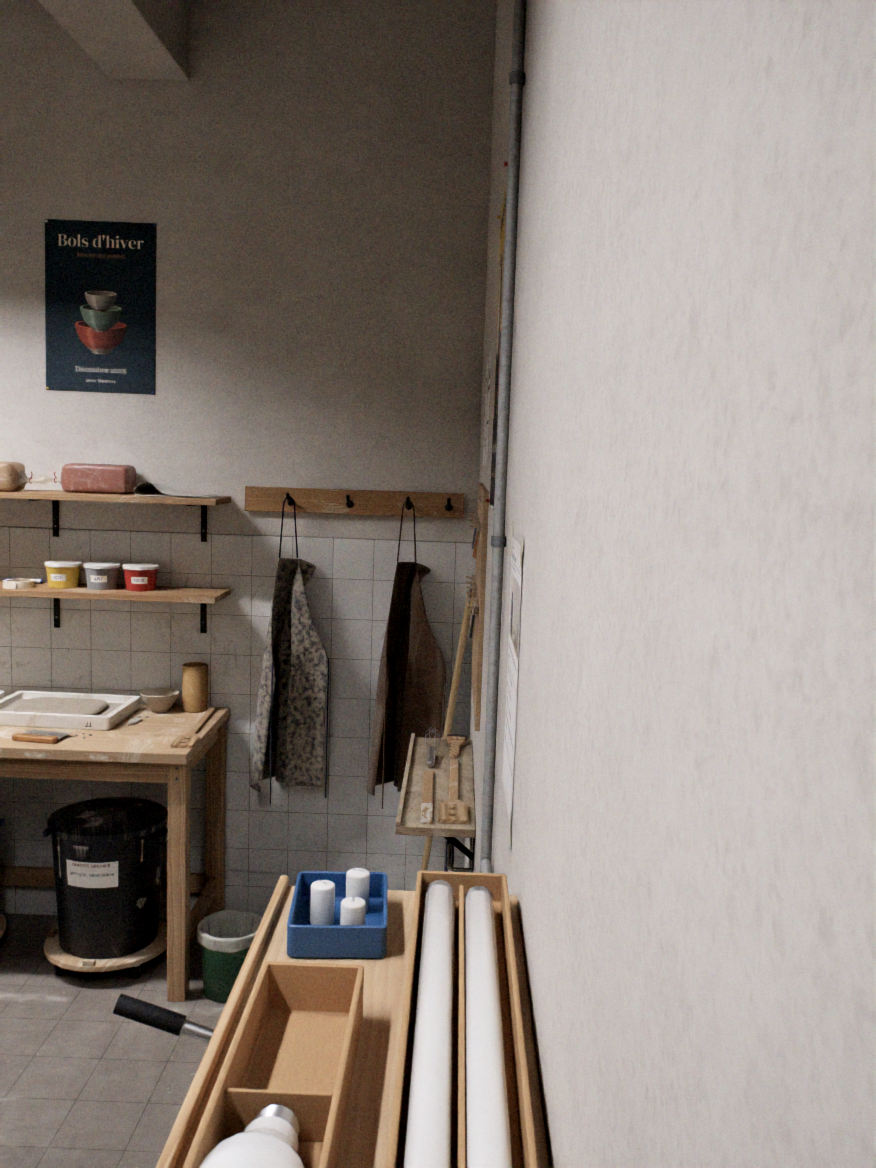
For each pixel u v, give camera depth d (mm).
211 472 3833
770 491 222
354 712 3927
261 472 3829
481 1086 627
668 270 344
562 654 638
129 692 3938
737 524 248
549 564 750
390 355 3766
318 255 3729
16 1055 3130
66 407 3816
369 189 3697
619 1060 385
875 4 174
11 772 3391
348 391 3785
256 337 3769
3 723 3572
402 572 3810
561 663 642
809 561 196
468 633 3880
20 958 3713
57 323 3778
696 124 309
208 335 3772
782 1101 201
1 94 3687
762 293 234
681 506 311
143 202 3721
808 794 192
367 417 3795
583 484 560
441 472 3813
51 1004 3417
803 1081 190
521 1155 603
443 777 2842
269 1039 713
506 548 1426
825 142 196
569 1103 527
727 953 243
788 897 201
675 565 316
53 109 3689
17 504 3864
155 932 3697
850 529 176
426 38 3631
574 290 643
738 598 244
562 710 626
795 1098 194
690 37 323
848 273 181
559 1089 573
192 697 3824
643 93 408
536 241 1023
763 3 242
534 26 1196
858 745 169
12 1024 3294
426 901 896
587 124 604
